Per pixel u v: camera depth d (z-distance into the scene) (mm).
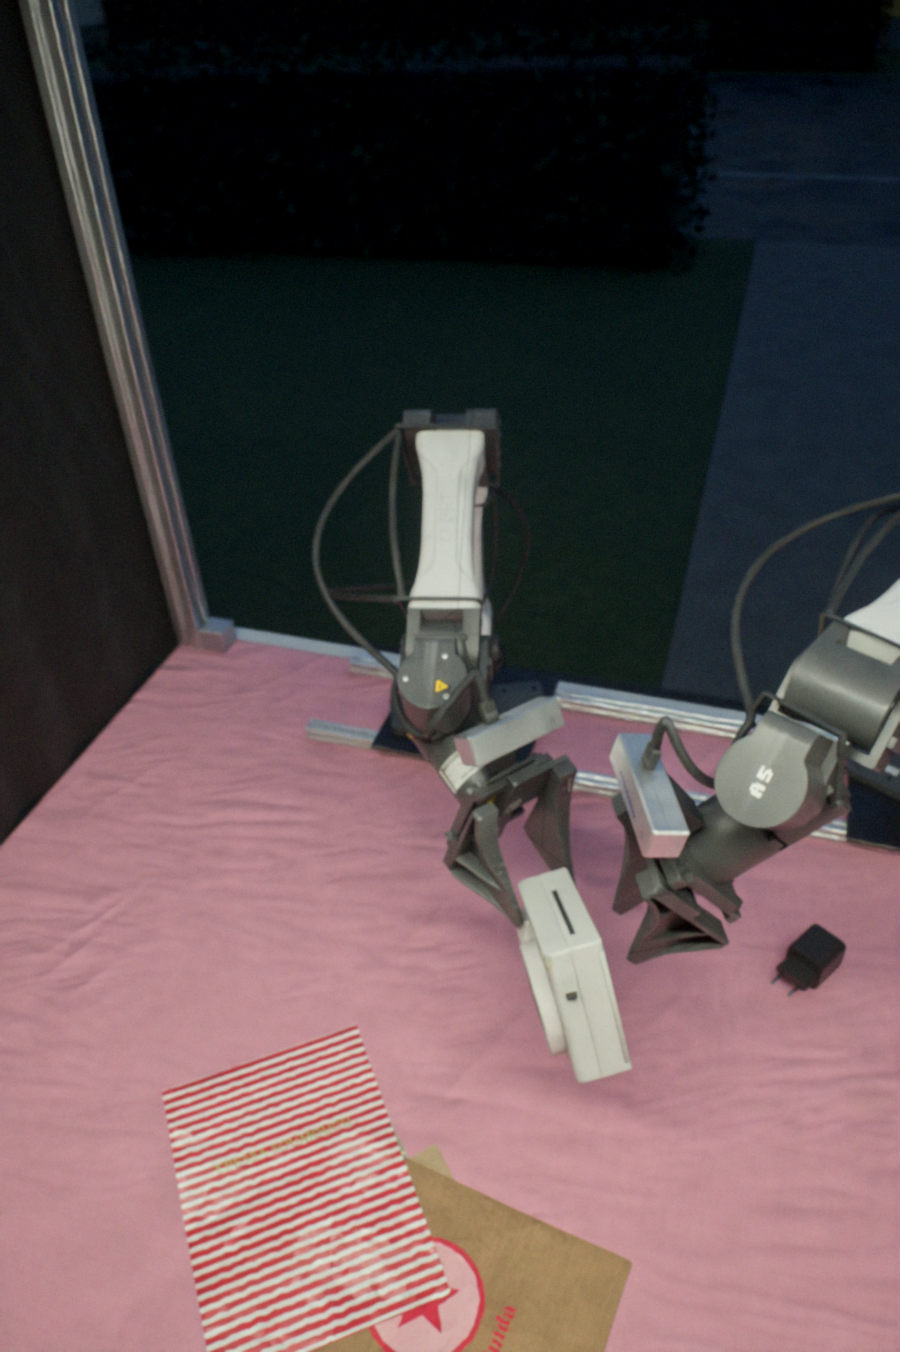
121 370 1202
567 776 812
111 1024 957
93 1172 840
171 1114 878
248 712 1331
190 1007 969
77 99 1011
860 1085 869
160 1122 875
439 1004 960
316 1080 900
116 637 1326
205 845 1141
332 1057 918
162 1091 897
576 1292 747
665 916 677
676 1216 789
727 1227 780
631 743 666
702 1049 907
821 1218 780
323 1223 793
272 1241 785
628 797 649
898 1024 915
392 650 2761
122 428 1258
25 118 1010
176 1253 784
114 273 1120
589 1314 733
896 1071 877
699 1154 829
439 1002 962
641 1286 748
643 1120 856
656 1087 880
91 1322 744
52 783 1232
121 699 1354
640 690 2569
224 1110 880
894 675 631
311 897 1073
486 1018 945
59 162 1051
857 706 630
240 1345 723
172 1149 853
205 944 1030
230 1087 898
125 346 1170
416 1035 934
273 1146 852
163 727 1314
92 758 1271
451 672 798
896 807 1099
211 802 1197
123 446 1268
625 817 706
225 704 1347
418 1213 796
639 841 628
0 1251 788
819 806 612
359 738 1249
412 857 1112
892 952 979
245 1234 791
